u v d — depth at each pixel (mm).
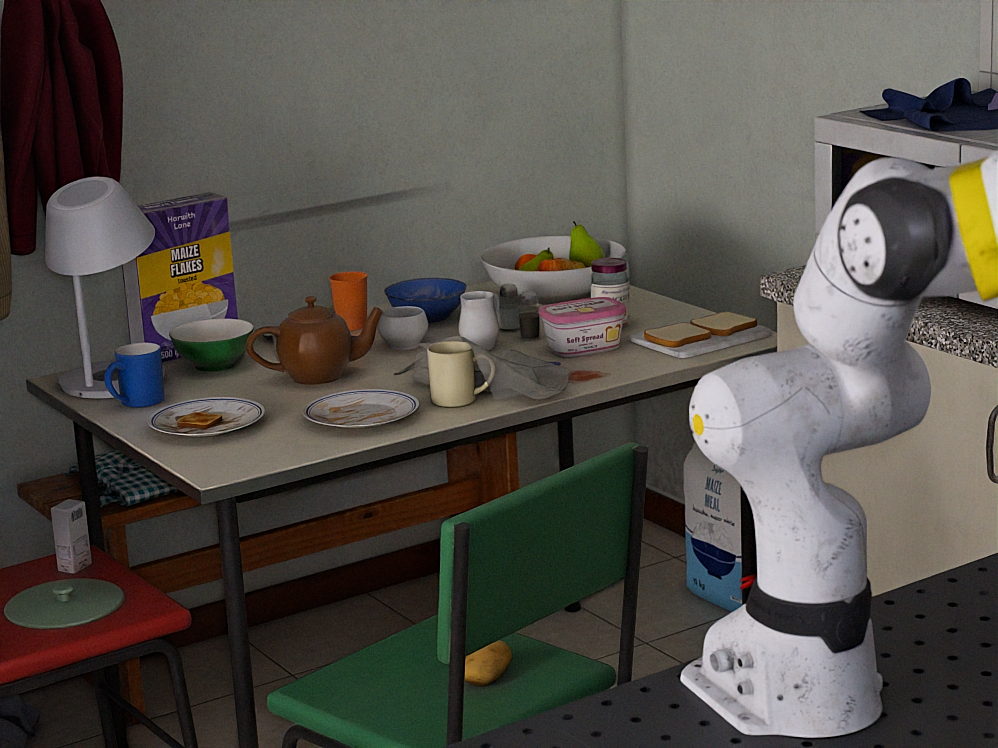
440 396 3486
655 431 4910
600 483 2933
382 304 4143
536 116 4625
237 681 3349
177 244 3794
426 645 3237
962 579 2442
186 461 3292
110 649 3348
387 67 4390
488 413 3450
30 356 4097
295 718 3065
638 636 4356
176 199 3836
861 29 4034
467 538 2721
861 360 1927
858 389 1993
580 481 2896
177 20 4107
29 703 4190
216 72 4178
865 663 2099
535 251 4212
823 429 1997
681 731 2109
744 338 3764
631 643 3086
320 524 4348
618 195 4799
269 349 3875
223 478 3207
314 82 4303
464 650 2786
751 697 2123
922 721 2105
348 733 2987
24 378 4100
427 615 4513
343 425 3364
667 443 4878
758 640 2098
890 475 3459
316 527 4344
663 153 4661
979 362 3188
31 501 4058
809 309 1920
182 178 4189
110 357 4191
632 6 4649
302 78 4286
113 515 3931
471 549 2757
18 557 4180
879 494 3492
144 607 3433
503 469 4452
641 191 4762
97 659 3346
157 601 3455
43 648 3296
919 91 3933
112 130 4028
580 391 3539
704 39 4454
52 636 3339
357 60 4347
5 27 3848
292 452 3309
